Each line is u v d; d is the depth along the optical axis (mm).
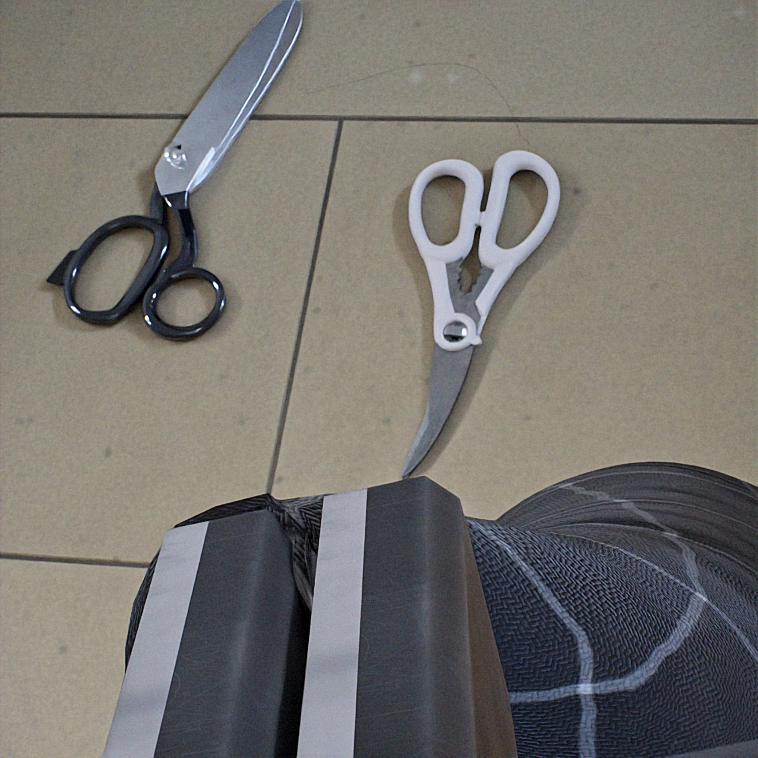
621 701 187
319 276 1275
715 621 209
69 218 1335
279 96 1344
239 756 114
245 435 1236
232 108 1340
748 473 1158
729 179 1246
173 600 135
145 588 152
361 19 1359
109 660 1188
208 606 133
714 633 206
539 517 281
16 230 1340
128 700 122
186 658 126
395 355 1239
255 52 1355
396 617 125
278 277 1281
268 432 1234
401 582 129
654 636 192
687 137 1265
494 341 1229
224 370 1259
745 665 211
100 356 1283
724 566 237
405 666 118
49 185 1351
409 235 1275
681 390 1189
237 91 1345
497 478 1189
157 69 1375
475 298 1240
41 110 1380
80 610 1206
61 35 1406
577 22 1321
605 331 1217
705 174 1251
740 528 275
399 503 142
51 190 1348
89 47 1396
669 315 1213
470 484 1190
